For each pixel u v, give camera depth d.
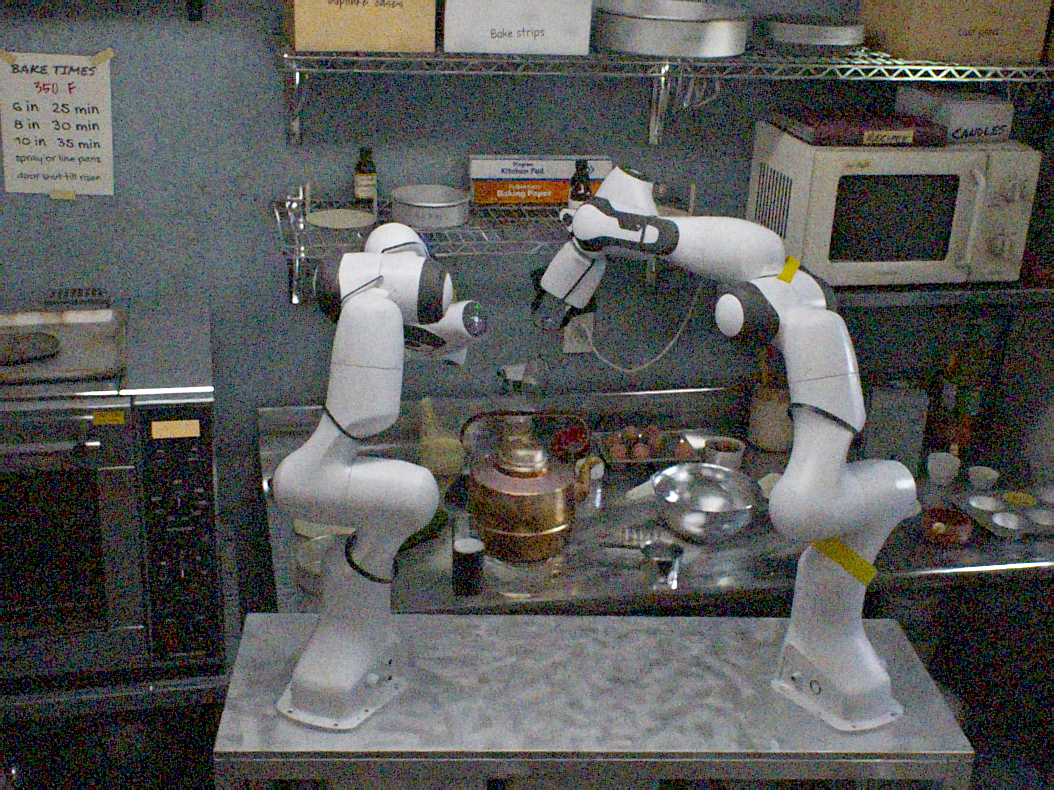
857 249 2.812
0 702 2.450
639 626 2.403
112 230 2.856
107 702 2.490
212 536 2.441
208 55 2.768
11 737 3.030
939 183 2.798
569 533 2.695
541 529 2.616
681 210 2.962
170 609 2.476
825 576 2.152
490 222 3.037
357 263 2.122
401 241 2.199
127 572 2.424
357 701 2.112
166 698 2.515
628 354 3.237
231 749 2.029
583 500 2.718
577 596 2.537
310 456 2.055
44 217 2.815
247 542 3.196
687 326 3.245
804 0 3.009
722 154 3.101
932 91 2.937
